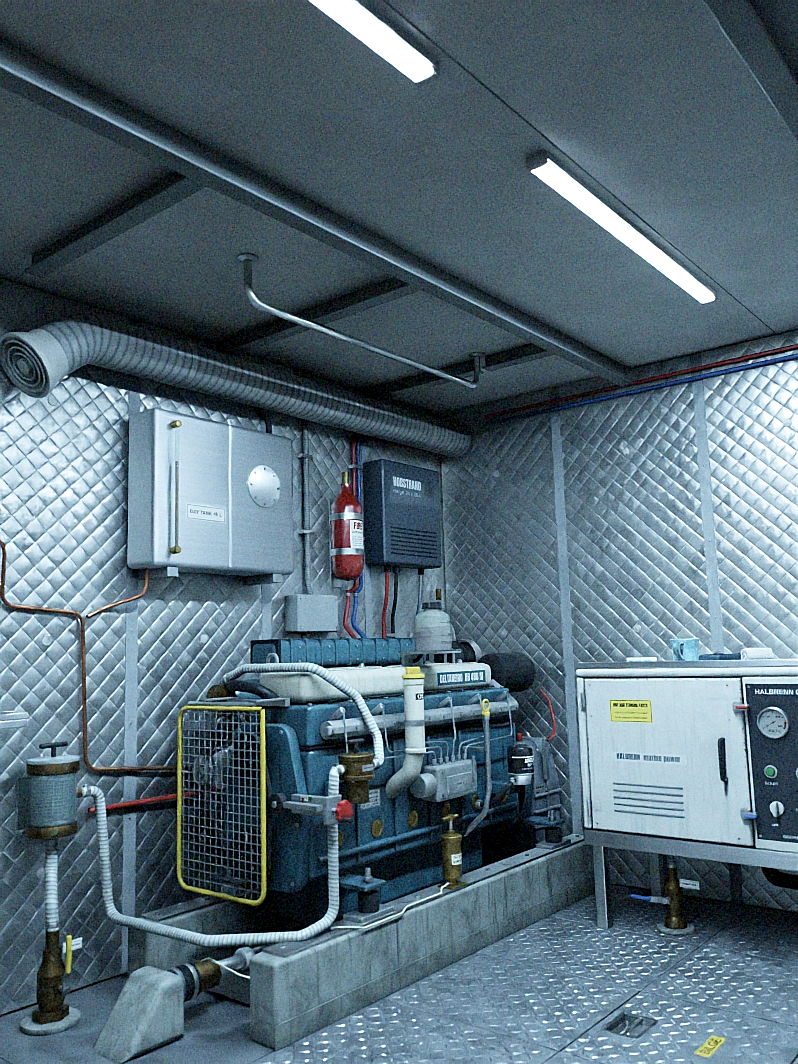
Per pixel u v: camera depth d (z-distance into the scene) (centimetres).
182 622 294.5
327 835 250.1
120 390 285.4
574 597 368.2
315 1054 207.9
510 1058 202.8
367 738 269.5
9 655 247.7
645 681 290.3
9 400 255.8
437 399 397.9
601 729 298.7
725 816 270.4
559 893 316.4
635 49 167.4
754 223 238.7
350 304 276.8
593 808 298.1
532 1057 203.2
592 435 369.3
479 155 201.8
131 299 277.1
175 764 286.4
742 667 271.9
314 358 337.7
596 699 300.8
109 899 249.6
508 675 339.4
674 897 288.7
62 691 258.8
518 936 288.4
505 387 382.6
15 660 248.9
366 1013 230.6
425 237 241.2
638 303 292.5
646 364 356.7
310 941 226.0
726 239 247.7
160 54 164.9
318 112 184.0
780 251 256.4
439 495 415.8
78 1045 216.5
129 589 279.8
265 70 170.3
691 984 243.7
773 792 262.3
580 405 374.1
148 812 276.7
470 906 275.2
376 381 368.7
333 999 225.9
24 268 253.0
